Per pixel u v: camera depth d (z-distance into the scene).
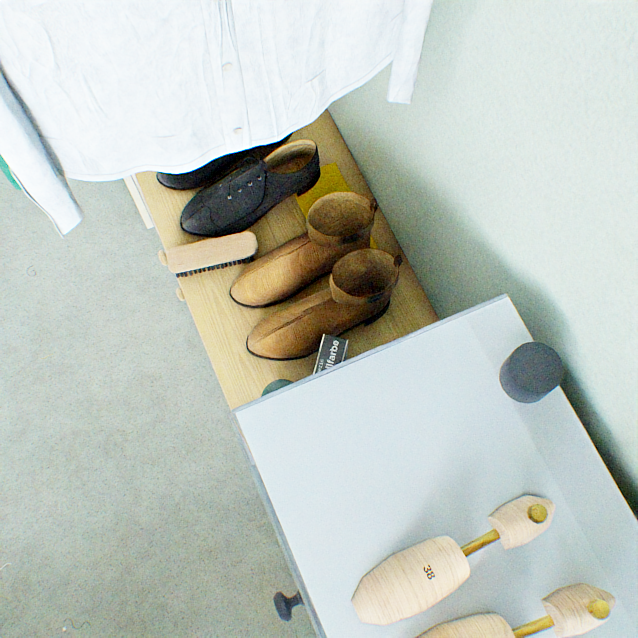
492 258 0.997
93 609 1.612
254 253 1.327
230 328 1.314
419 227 1.237
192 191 1.411
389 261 1.193
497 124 0.833
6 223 1.940
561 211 0.775
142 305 1.863
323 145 1.450
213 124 0.835
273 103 0.832
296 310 1.229
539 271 0.879
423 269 1.307
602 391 0.847
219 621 1.606
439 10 0.858
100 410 1.767
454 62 0.874
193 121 0.807
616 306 0.746
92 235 1.930
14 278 1.885
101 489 1.702
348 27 0.780
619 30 0.581
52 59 0.642
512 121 0.798
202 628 1.600
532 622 0.752
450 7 0.830
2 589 1.624
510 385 0.838
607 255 0.725
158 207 1.398
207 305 1.329
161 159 0.846
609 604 0.735
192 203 1.337
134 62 0.685
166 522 1.678
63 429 1.750
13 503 1.689
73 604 1.615
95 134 0.753
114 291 1.875
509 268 0.957
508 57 0.754
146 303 1.865
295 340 1.240
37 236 1.928
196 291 1.338
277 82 0.803
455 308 1.225
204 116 0.816
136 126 0.782
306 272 1.267
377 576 0.774
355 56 0.824
